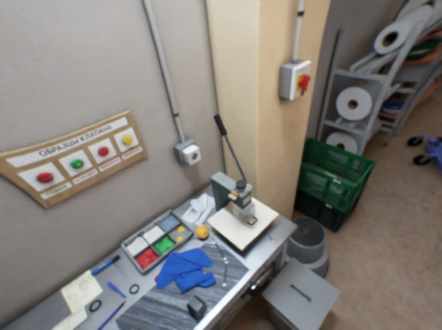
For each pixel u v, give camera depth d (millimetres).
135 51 839
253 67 937
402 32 1873
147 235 1208
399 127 3056
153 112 995
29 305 1018
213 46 1031
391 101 3255
